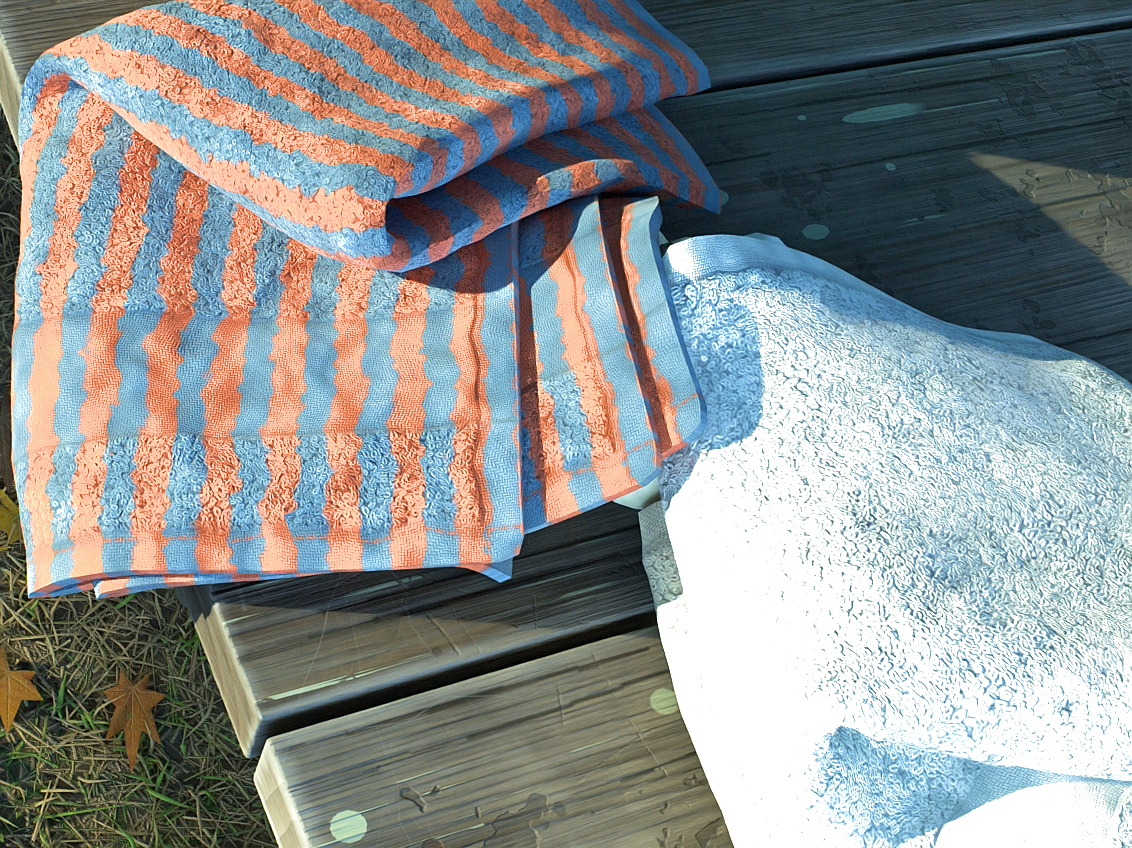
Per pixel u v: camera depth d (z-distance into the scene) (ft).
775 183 1.860
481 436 1.465
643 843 1.457
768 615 1.351
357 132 1.533
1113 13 2.148
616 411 1.457
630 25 1.808
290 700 1.439
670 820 1.473
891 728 1.288
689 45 1.929
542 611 1.539
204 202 1.593
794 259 1.584
